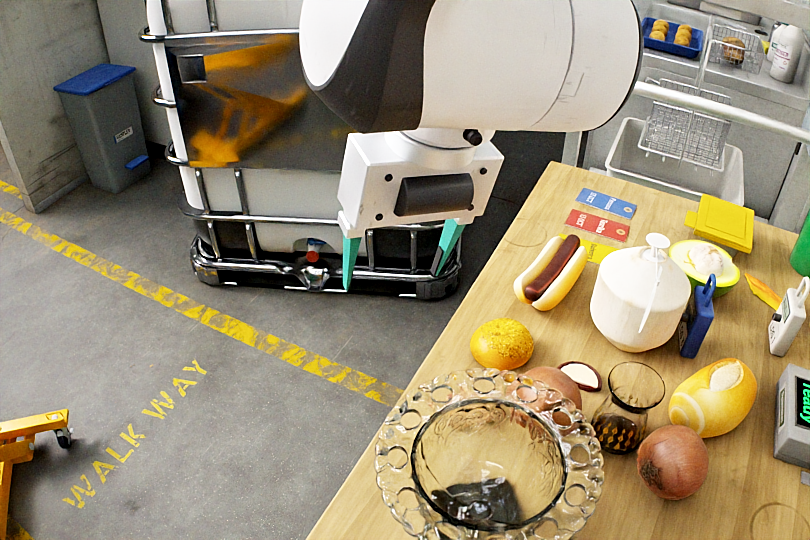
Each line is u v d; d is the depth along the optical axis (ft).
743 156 5.159
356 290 6.835
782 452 1.793
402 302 6.733
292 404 5.592
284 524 4.600
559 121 0.937
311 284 6.830
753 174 5.208
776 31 5.118
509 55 0.788
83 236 7.771
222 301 6.725
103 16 8.018
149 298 6.752
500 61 0.788
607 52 0.847
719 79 4.848
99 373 5.807
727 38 5.249
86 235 7.789
